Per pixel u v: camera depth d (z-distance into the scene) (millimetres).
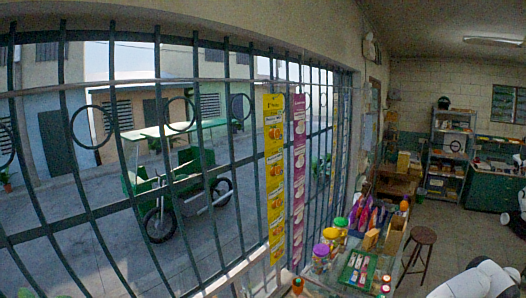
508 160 2105
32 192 181
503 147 2128
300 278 839
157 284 1516
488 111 2308
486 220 1922
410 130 3338
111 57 293
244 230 2600
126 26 325
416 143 3293
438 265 1523
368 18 1563
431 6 1132
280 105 492
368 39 1379
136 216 358
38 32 171
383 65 2505
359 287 731
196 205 2764
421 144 3232
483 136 2408
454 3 971
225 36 514
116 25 306
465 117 2618
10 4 87
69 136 245
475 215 2129
